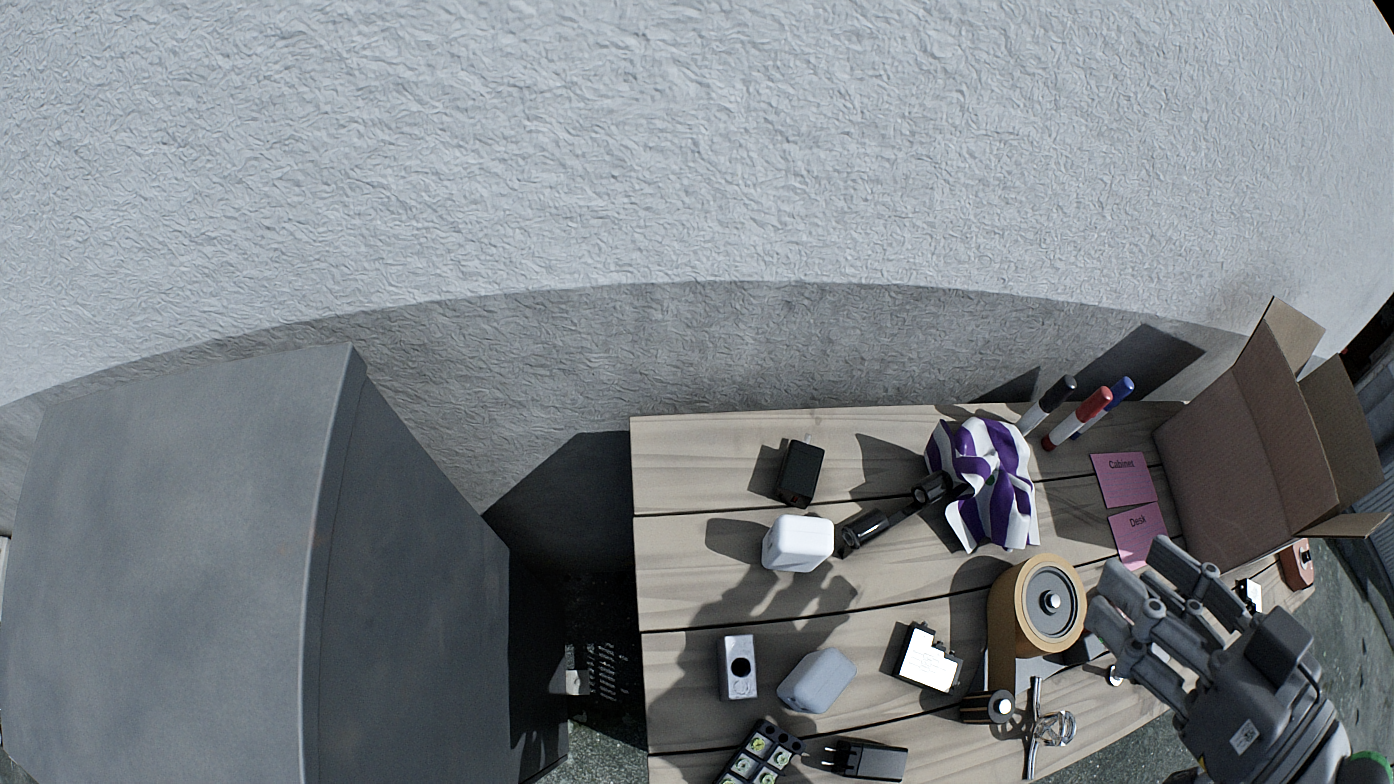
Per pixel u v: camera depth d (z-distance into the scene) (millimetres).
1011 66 220
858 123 279
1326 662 868
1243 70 132
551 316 438
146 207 241
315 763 201
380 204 308
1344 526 212
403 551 377
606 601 1233
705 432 531
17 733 141
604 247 373
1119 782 919
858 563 469
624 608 1225
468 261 370
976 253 380
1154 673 181
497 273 386
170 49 147
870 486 505
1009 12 185
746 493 501
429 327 433
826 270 405
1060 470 515
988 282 412
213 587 226
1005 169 298
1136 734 982
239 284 341
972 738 385
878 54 231
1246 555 346
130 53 131
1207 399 426
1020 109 249
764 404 595
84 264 255
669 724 403
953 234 363
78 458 256
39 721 156
